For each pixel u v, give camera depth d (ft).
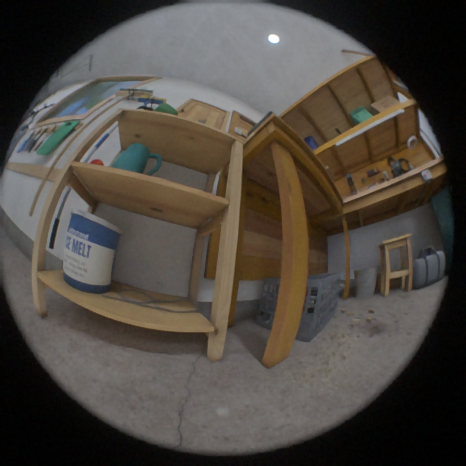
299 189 1.175
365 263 2.503
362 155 2.381
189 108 2.555
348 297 1.947
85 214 0.548
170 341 0.882
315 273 3.431
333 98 1.552
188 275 1.722
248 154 1.673
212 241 1.918
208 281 1.837
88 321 0.444
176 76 2.863
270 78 2.844
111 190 0.911
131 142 1.325
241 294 2.037
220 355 0.707
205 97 3.209
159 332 0.997
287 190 1.054
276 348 0.607
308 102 2.392
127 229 1.429
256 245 2.347
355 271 1.961
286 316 0.707
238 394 0.256
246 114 4.146
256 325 1.632
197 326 0.739
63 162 0.674
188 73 2.802
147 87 1.965
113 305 0.558
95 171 0.585
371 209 2.159
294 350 0.728
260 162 2.128
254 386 0.327
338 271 3.662
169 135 1.352
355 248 3.142
